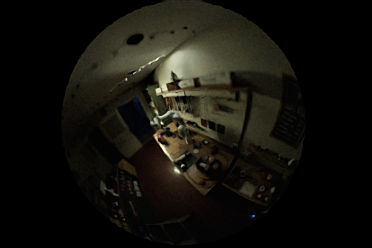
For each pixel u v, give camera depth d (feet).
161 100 6.128
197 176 2.556
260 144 1.568
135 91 7.494
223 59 1.341
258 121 1.441
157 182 4.943
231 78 1.215
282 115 0.620
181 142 4.570
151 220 1.373
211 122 3.176
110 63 0.971
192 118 4.253
